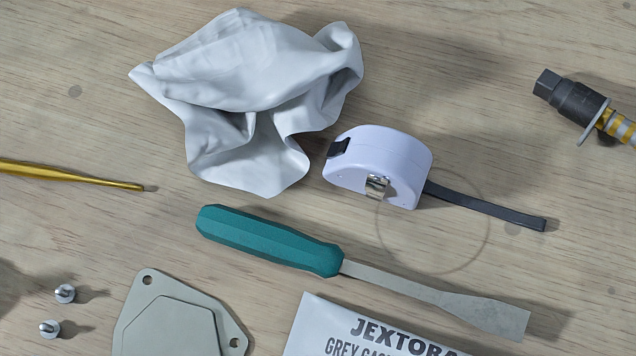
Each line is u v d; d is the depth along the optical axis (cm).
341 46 50.2
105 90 53.9
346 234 49.8
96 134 52.7
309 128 48.0
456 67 54.0
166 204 50.8
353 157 46.0
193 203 50.7
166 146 52.2
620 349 46.8
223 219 47.7
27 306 48.5
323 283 48.7
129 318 47.8
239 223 47.6
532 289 48.3
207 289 48.7
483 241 49.5
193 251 49.6
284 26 49.4
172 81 46.8
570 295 48.1
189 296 48.2
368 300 48.2
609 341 47.0
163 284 48.5
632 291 48.1
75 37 55.5
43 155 52.2
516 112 52.7
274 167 50.2
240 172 49.9
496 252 49.2
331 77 50.3
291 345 47.0
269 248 47.2
